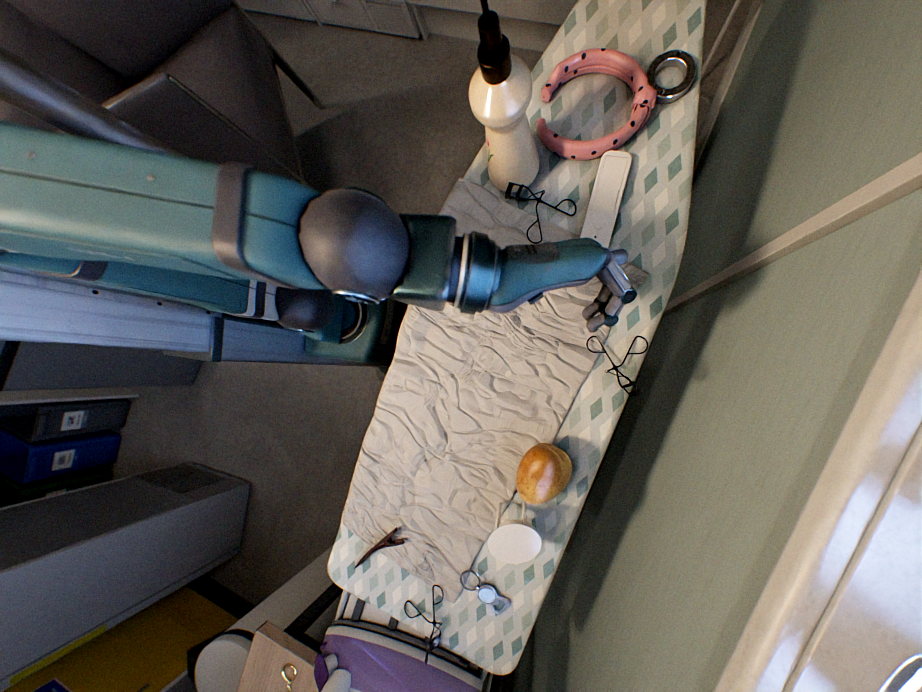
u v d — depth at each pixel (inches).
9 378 42.52
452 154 52.82
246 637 36.48
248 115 39.94
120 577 44.79
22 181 6.07
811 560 7.51
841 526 7.31
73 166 6.15
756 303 15.35
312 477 60.27
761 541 9.98
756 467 11.35
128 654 48.87
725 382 15.39
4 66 11.01
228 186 6.42
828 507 7.51
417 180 54.24
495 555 13.78
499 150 12.97
